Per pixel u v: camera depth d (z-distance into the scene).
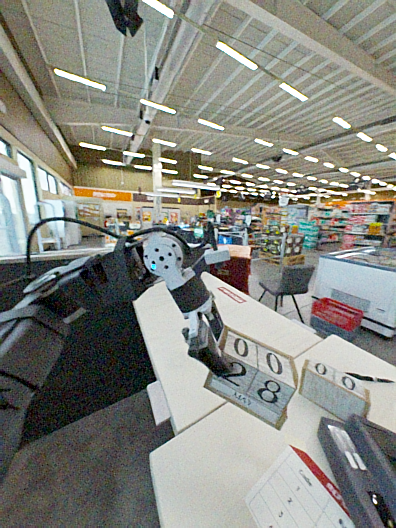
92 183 12.941
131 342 1.191
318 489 0.285
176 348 0.579
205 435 0.352
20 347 0.185
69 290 0.253
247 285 1.528
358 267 2.101
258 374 0.244
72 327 0.994
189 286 0.244
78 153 12.211
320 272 2.483
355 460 0.272
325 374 0.412
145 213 12.406
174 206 16.398
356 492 0.241
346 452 0.281
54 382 1.001
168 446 0.334
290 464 0.313
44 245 5.706
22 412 0.154
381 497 0.237
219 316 0.324
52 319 0.238
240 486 0.287
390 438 0.296
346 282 2.219
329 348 0.599
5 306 0.834
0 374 0.167
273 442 0.344
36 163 5.598
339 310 2.310
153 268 0.235
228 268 1.551
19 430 0.147
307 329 0.704
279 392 0.239
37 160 5.711
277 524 0.251
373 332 2.053
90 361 1.079
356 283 2.130
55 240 5.466
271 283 2.362
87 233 9.407
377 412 0.403
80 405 1.100
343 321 1.937
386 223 5.863
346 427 0.314
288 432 0.361
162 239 0.232
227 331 0.297
